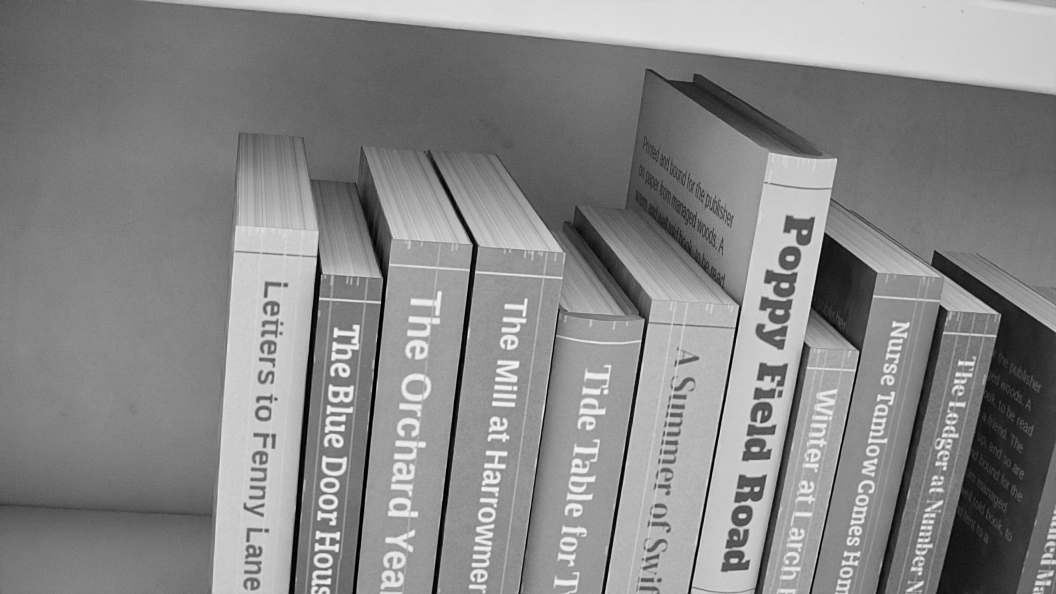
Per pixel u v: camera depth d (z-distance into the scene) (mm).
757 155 469
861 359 485
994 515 540
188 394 675
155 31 624
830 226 531
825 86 682
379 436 462
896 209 707
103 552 643
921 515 503
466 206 493
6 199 634
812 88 682
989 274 575
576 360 465
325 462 460
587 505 480
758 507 494
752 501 492
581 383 467
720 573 499
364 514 469
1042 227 724
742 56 422
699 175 525
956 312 481
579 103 665
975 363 488
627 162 677
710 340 474
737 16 417
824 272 518
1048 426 509
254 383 453
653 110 586
